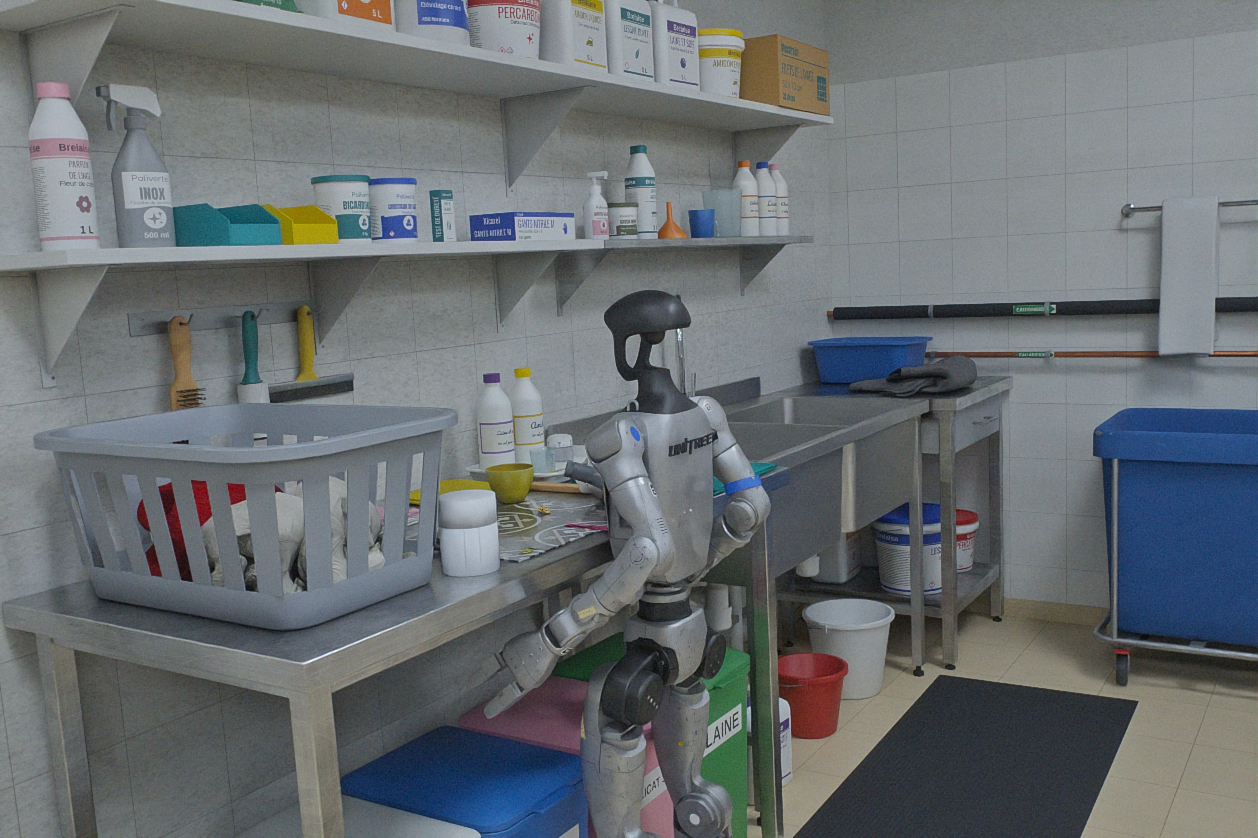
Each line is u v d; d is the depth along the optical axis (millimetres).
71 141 1737
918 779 3047
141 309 2025
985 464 4334
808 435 3258
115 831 2012
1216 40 3735
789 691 3330
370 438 1592
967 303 4284
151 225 1879
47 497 1892
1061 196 4056
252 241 1960
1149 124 3875
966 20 4141
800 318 4321
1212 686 3577
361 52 2151
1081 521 4178
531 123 2799
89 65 1760
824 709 3323
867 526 4281
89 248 1768
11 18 1736
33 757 1884
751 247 3879
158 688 2076
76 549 1937
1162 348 3819
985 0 4096
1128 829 2737
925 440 3814
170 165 2065
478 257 2776
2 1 1690
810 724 3332
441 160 2657
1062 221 4066
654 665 1973
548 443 2845
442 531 1834
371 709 2523
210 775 2176
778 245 3826
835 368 4225
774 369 4149
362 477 1624
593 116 3159
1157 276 3929
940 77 4218
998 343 4245
